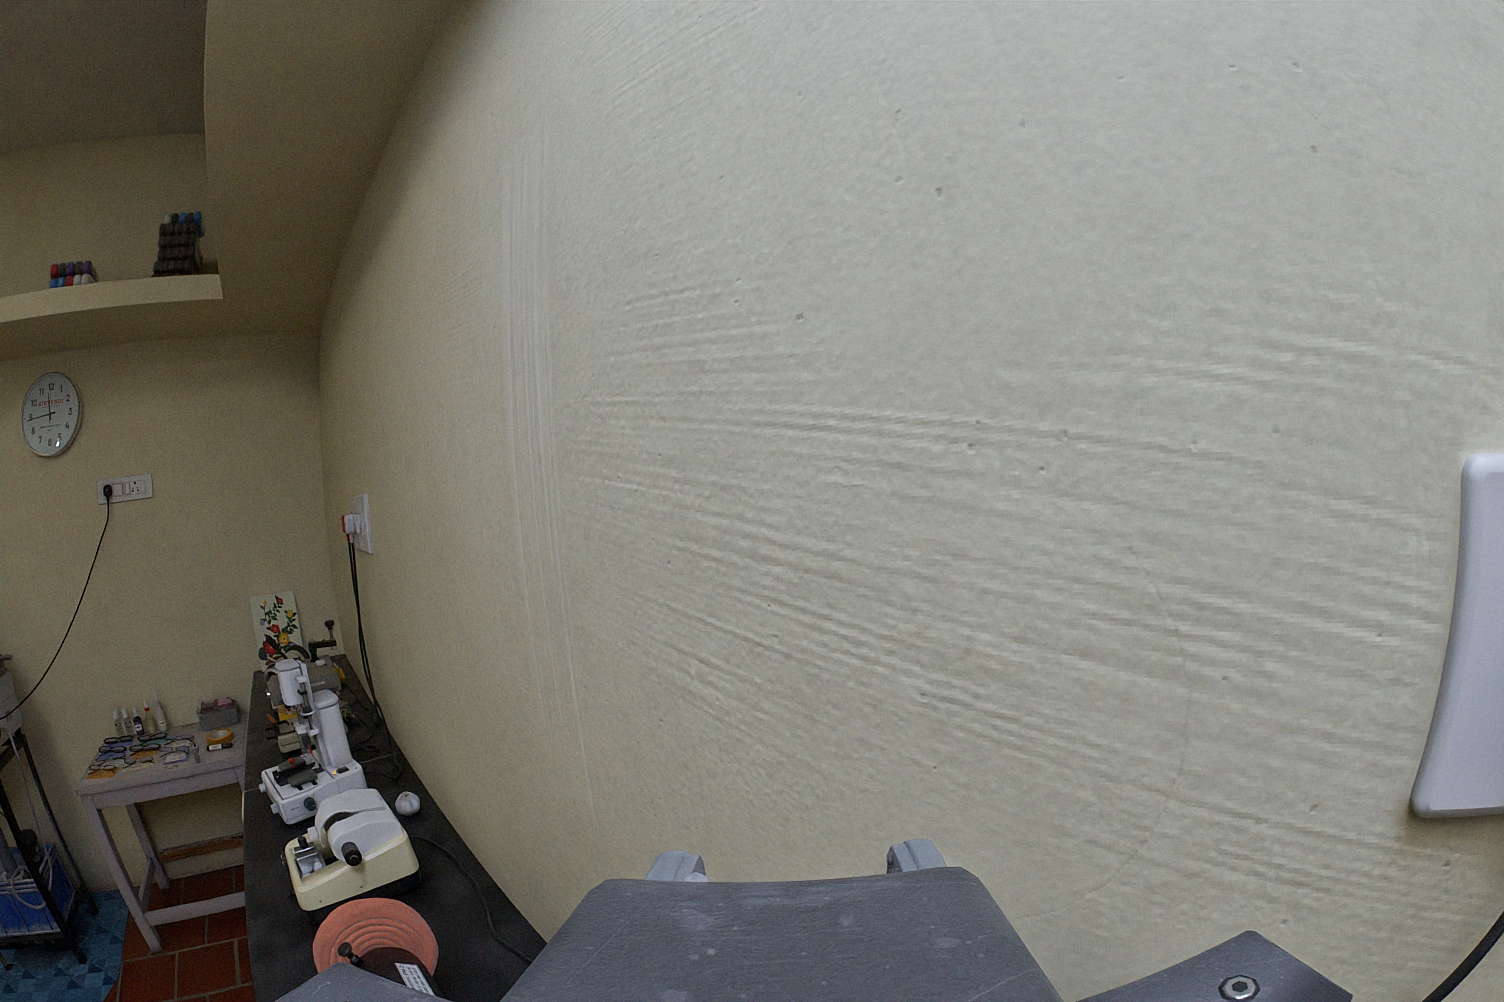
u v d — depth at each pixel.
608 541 0.353
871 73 0.184
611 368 0.333
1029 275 0.159
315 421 1.898
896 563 0.210
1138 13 0.103
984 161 0.161
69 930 0.625
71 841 0.933
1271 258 0.097
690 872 0.107
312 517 1.901
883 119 0.185
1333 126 0.066
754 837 0.285
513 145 0.420
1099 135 0.129
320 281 1.422
